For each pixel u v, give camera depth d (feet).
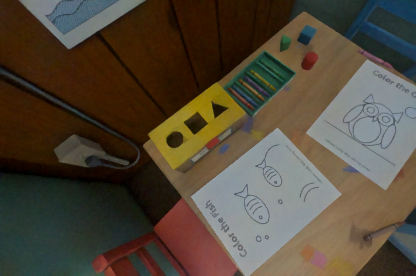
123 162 2.749
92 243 1.797
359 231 1.336
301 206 1.413
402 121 1.518
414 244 2.120
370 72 1.665
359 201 1.390
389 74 1.643
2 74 1.160
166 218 2.201
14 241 1.268
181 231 2.146
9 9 0.988
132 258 2.106
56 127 1.681
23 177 1.695
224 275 1.984
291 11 3.070
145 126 2.593
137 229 2.618
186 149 1.310
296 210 1.408
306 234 1.362
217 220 1.441
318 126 1.572
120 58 1.627
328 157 1.499
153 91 2.200
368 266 2.661
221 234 1.411
